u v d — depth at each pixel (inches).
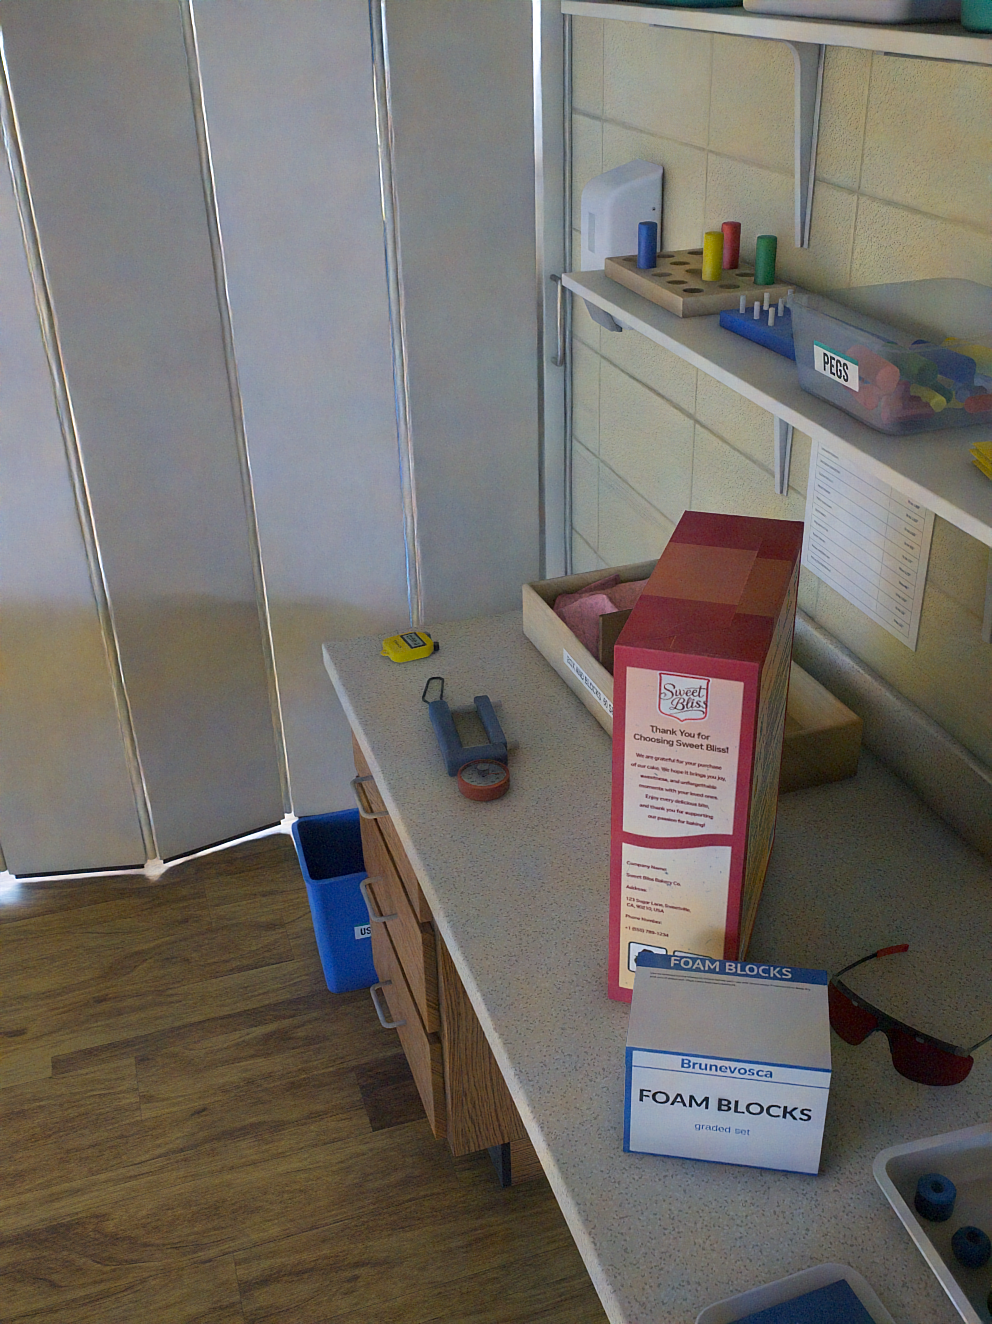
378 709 72.86
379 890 82.63
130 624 98.84
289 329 93.60
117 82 82.94
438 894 58.67
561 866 60.19
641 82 81.46
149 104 84.42
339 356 94.92
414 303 94.22
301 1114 86.30
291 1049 91.38
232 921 103.48
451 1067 74.53
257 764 109.94
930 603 61.65
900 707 64.32
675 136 78.33
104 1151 84.08
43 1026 93.97
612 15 59.76
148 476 94.73
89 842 107.14
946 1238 42.54
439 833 62.65
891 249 59.73
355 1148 83.76
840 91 61.38
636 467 93.07
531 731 70.43
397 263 92.79
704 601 47.31
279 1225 78.89
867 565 66.12
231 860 110.36
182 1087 88.61
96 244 86.34
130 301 88.97
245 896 106.15
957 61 44.44
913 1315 40.35
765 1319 39.38
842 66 60.89
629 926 50.45
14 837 106.15
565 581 79.37
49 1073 90.03
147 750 104.08
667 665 44.43
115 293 88.25
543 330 100.18
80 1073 89.96
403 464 99.48
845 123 61.45
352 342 94.52
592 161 91.03
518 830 62.69
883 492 63.61
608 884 58.96
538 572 110.23
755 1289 40.57
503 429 102.52
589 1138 46.59
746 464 76.96
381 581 103.94
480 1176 81.61
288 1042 91.96
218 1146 84.19
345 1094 87.69
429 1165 82.44
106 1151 84.08
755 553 50.80
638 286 66.80
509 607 110.22
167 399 93.08
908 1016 51.37
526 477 105.54
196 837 109.90
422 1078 79.09
